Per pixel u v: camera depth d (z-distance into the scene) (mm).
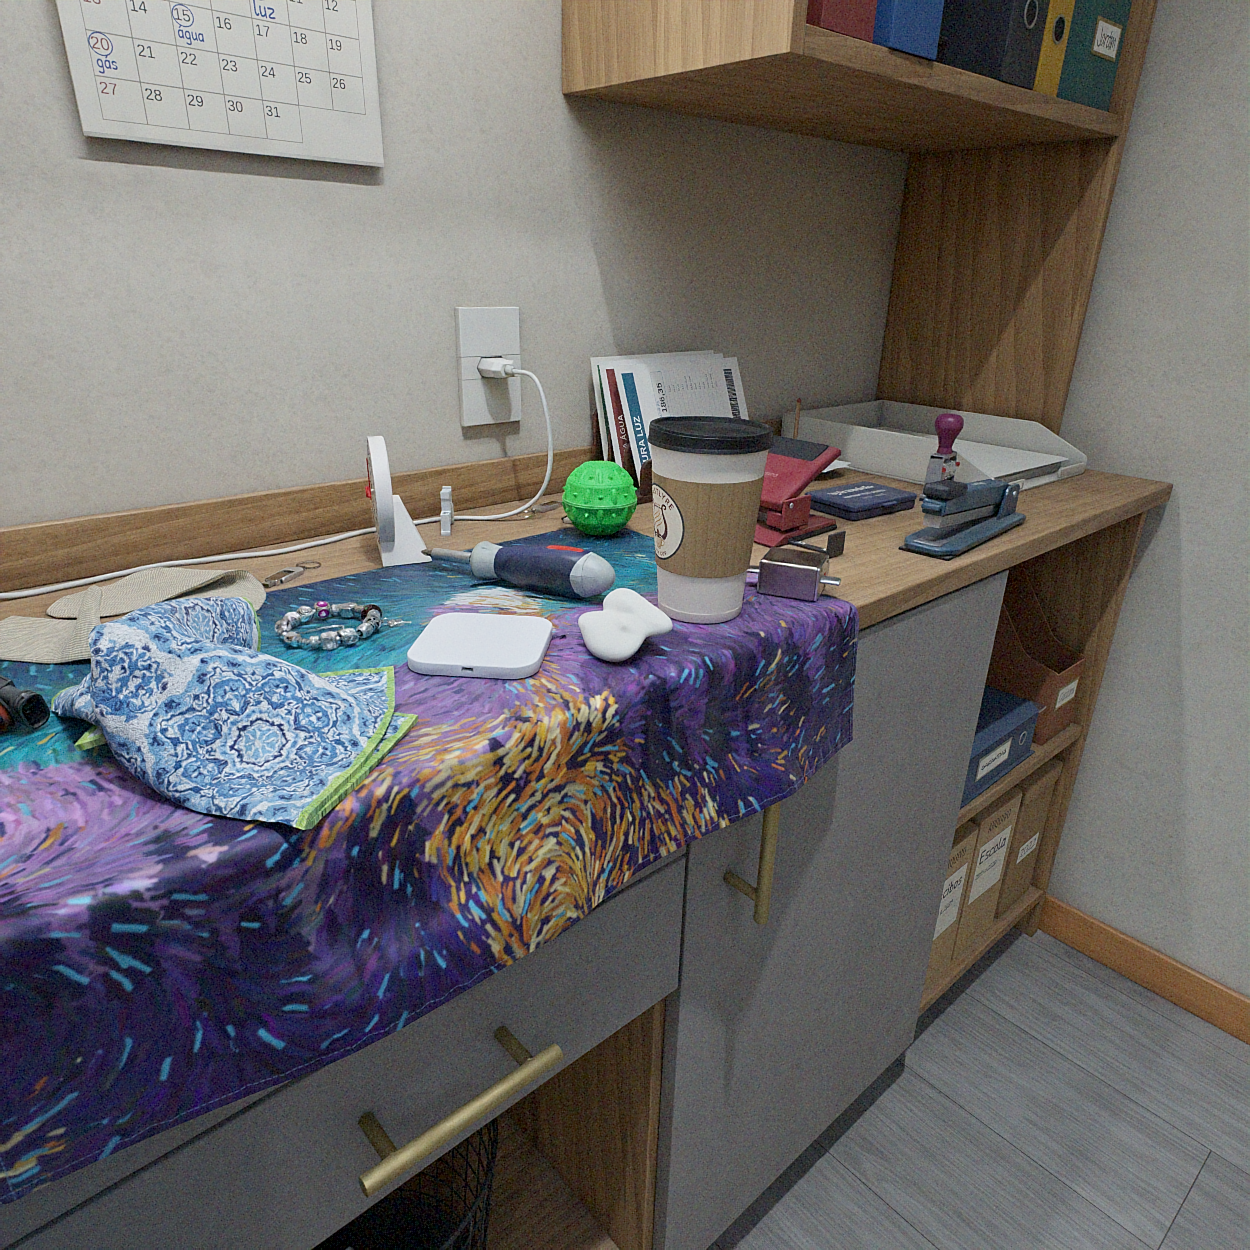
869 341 1392
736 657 625
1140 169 1135
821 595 738
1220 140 1069
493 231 900
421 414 908
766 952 808
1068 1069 1238
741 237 1136
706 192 1074
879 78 791
